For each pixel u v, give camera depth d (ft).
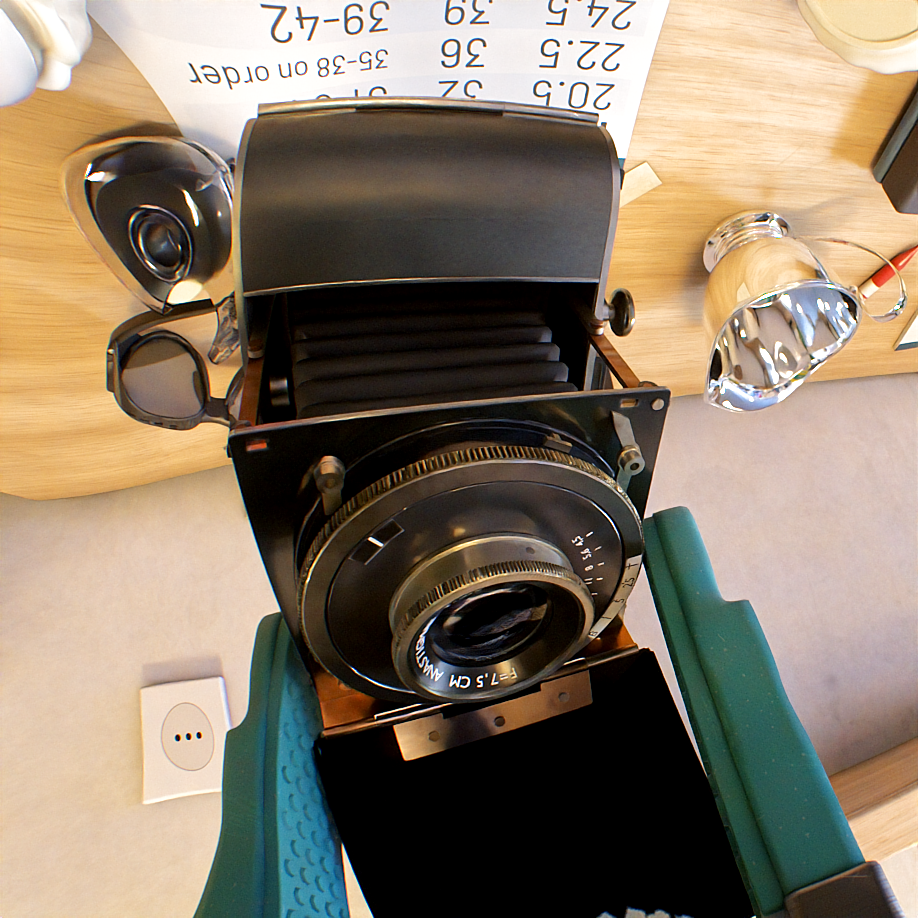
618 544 0.312
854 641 1.656
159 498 1.083
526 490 0.253
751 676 0.278
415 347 0.326
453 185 0.286
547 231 0.332
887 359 1.924
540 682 0.361
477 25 0.598
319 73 0.537
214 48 0.440
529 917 0.303
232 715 0.999
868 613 1.708
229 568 1.127
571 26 0.656
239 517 1.182
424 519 0.230
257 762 0.223
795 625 1.614
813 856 0.216
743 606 0.309
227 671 1.034
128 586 0.966
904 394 2.114
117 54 0.421
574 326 0.417
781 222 1.153
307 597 0.214
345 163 0.245
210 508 1.151
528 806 0.342
